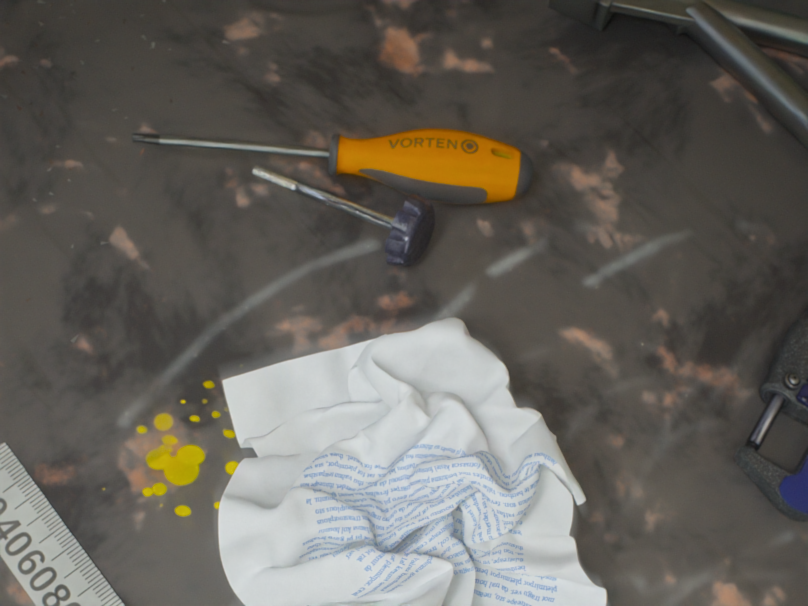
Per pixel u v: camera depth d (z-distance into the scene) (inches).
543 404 17.21
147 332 17.67
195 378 17.42
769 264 17.91
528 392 17.27
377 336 17.58
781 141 18.64
